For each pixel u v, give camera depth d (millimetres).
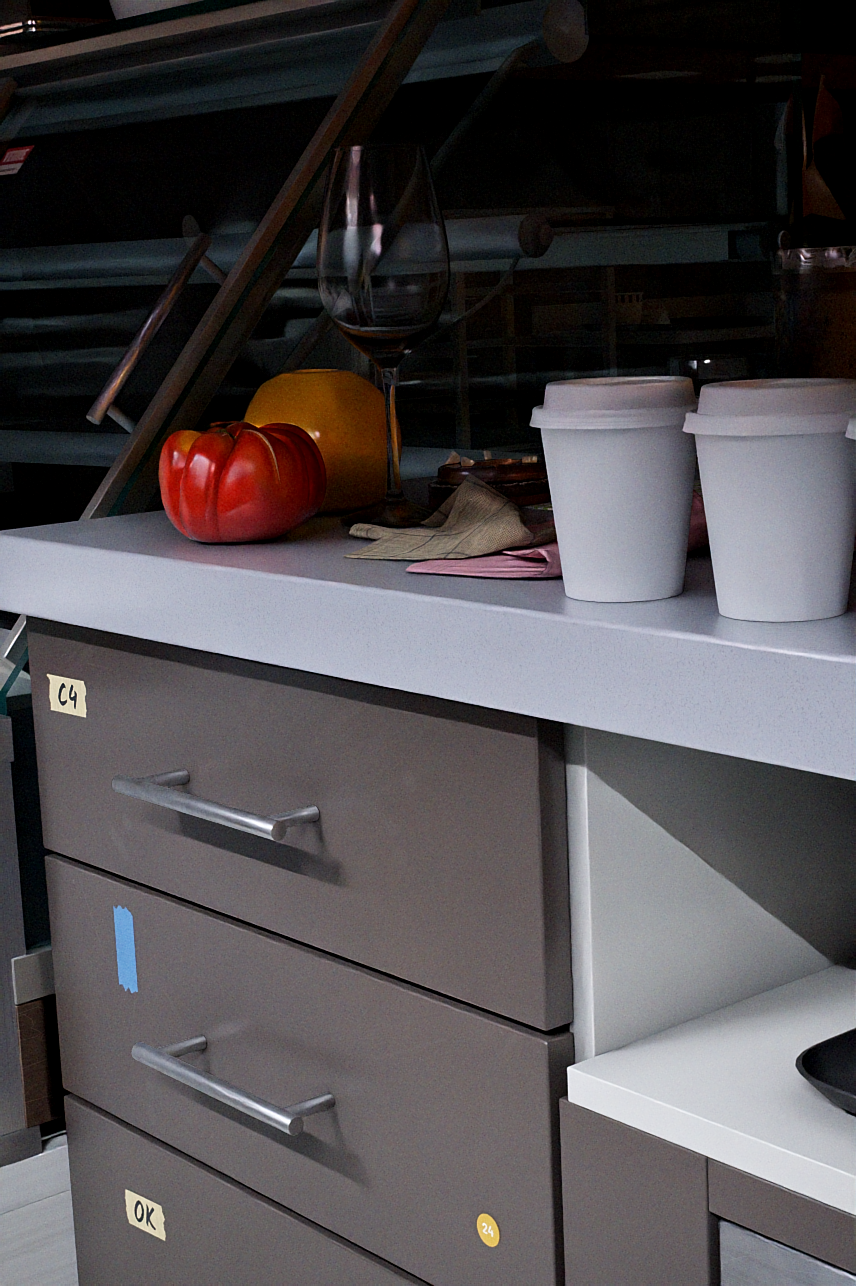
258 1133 1231
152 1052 1236
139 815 1282
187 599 1159
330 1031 1157
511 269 1641
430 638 999
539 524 1214
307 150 1502
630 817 1019
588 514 946
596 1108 997
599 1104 995
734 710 854
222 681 1188
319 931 1151
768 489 868
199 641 1156
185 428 1453
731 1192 935
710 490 889
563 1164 1022
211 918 1236
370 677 1040
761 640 845
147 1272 1362
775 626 875
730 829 1068
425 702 1048
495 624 961
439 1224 1106
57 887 1378
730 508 880
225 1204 1273
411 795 1068
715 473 882
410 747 1063
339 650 1057
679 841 1044
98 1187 1397
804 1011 1069
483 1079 1058
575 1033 1030
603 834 1008
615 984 1025
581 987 1021
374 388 1356
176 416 1461
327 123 1505
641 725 897
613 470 935
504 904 1024
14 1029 1400
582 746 994
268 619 1101
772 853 1092
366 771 1095
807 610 883
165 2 1928
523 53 1626
